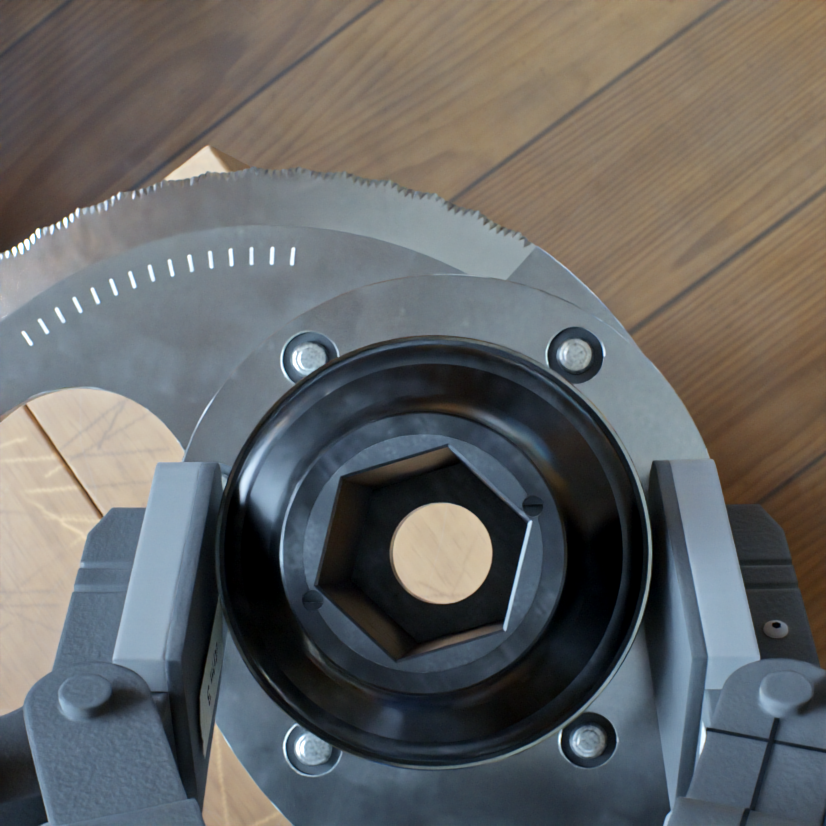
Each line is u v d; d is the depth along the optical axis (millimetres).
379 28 1170
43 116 1205
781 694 156
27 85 1207
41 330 241
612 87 1148
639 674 212
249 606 190
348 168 1174
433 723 185
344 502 183
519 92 1157
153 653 166
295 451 189
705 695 166
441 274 218
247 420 218
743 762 151
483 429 176
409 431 177
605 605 186
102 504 351
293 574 176
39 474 353
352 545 201
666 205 1144
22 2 1207
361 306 219
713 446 1142
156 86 1193
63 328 241
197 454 219
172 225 241
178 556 179
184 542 181
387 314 218
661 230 1145
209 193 242
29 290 242
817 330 1131
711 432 1142
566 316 216
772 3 1132
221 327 239
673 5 1141
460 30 1162
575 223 1153
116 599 180
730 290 1139
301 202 240
